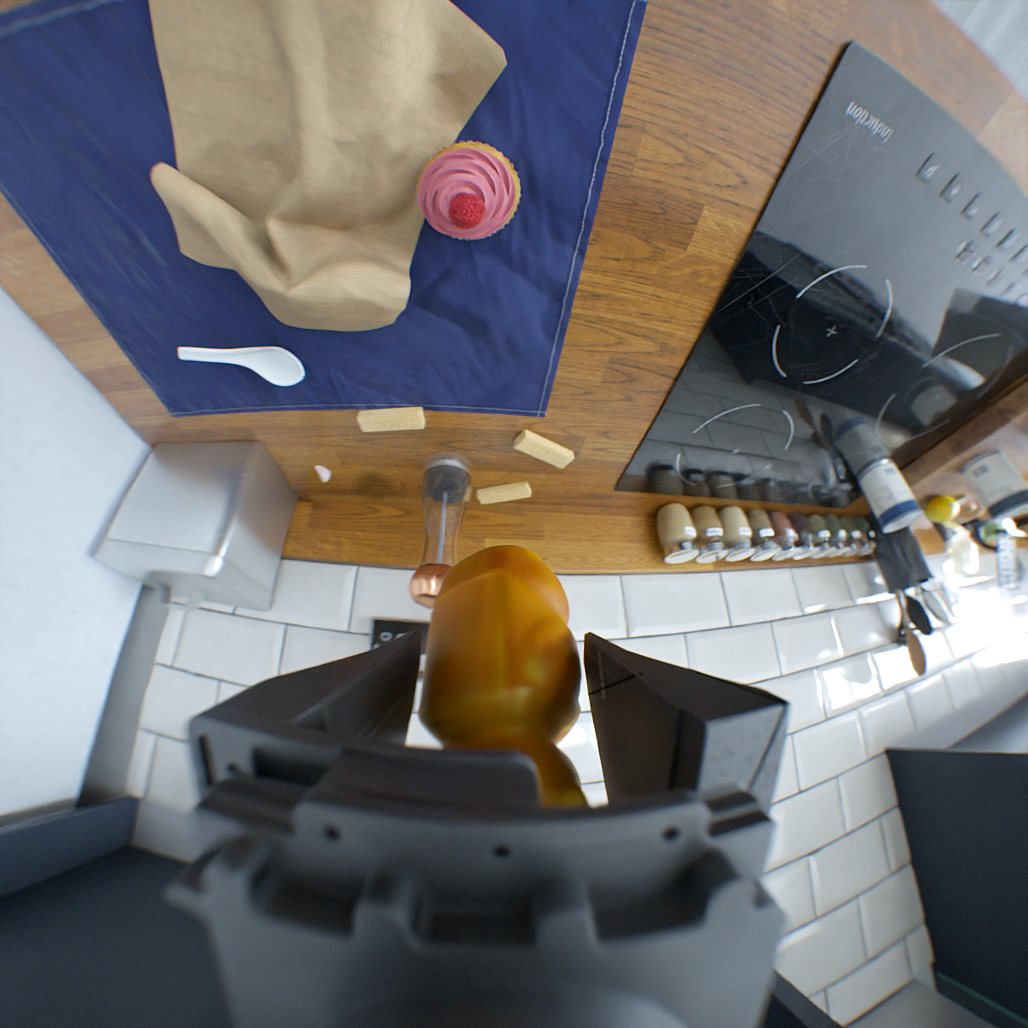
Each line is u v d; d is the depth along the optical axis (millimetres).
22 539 204
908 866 272
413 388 347
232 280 215
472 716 91
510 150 160
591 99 131
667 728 58
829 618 521
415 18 87
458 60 110
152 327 231
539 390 354
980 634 523
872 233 162
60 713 222
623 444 427
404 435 410
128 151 114
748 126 129
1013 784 196
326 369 315
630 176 171
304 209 159
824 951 223
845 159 127
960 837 229
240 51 91
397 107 119
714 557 524
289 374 303
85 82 78
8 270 143
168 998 96
